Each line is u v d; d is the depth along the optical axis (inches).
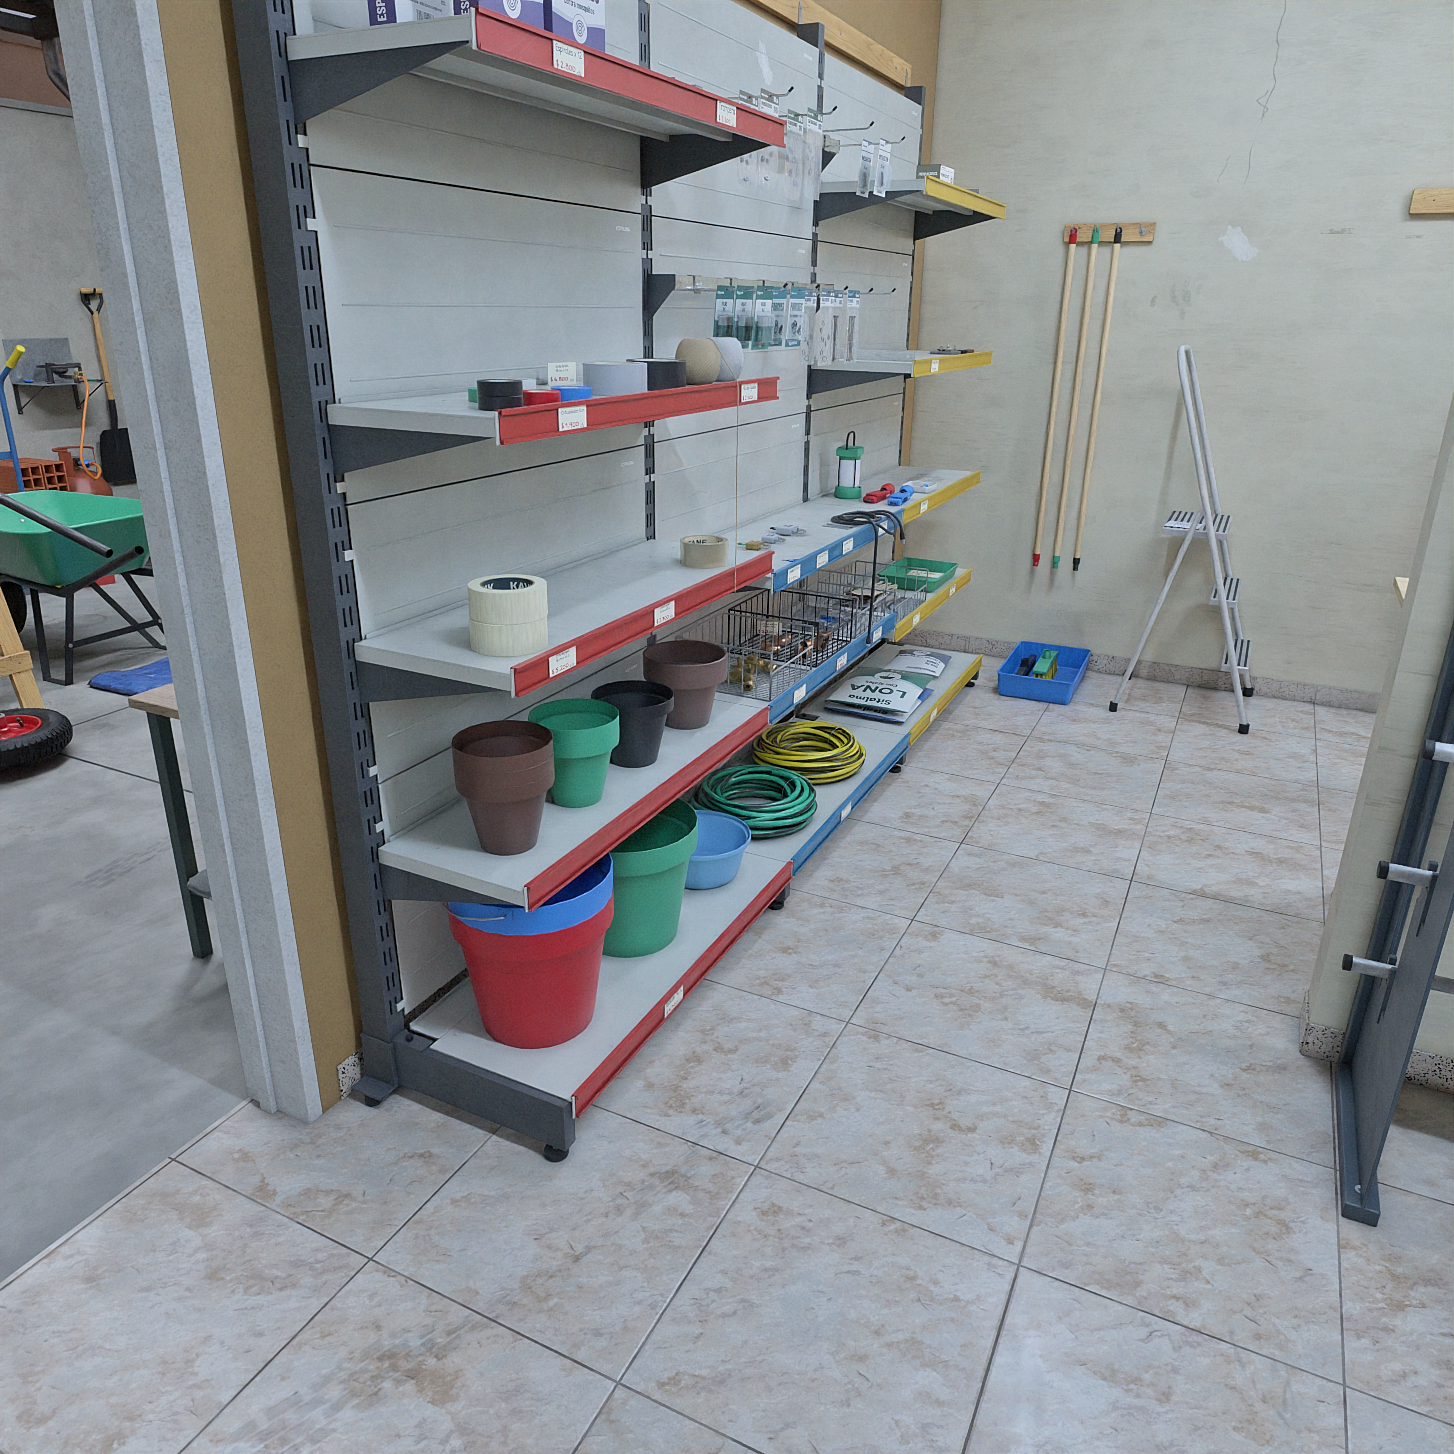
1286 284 139.64
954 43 148.05
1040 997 87.39
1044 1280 61.78
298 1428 53.04
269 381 59.83
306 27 54.02
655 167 82.78
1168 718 147.75
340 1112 74.01
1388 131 129.97
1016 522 164.92
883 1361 56.90
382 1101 75.09
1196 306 145.03
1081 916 99.16
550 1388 55.25
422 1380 55.56
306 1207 66.16
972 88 148.83
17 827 113.29
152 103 51.10
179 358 55.49
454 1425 53.32
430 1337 57.90
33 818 115.31
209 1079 76.95
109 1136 71.52
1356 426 141.11
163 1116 73.37
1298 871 107.56
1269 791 125.53
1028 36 143.83
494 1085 70.36
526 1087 69.72
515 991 70.57
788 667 104.72
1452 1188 68.50
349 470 60.23
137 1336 57.64
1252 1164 70.37
